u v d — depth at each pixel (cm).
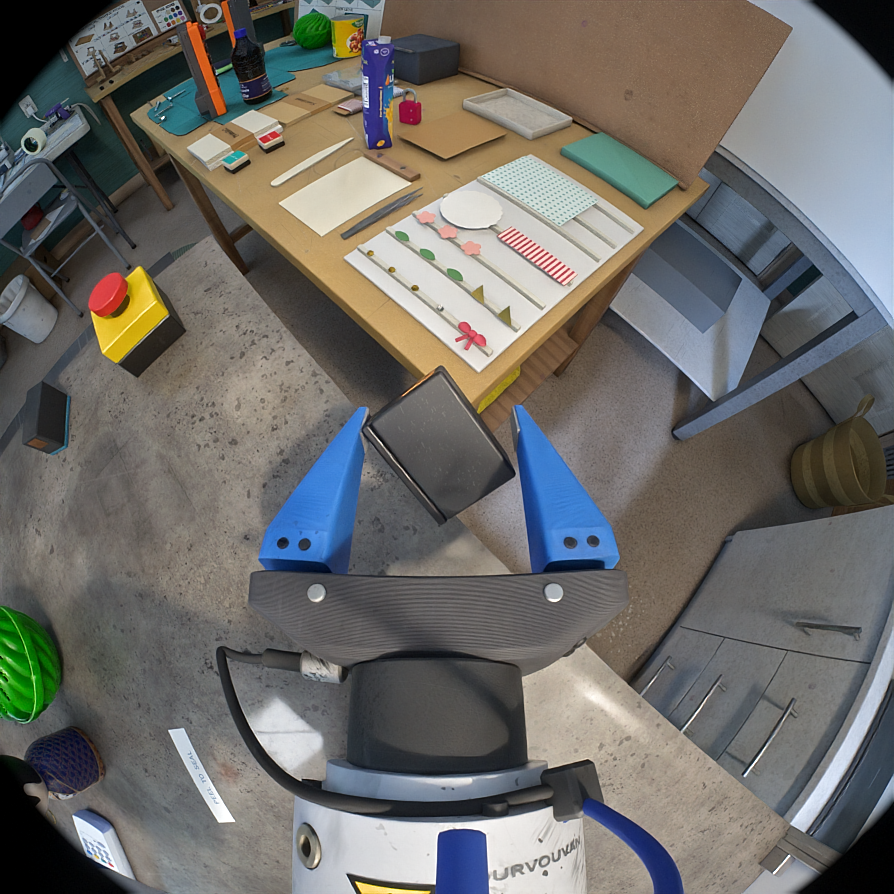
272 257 131.6
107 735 17.4
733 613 79.1
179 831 15.4
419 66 46.8
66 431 24.4
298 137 44.1
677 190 46.3
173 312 27.6
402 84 51.0
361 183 40.5
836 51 16.3
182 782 17.4
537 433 16.5
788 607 62.5
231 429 26.5
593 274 38.5
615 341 130.4
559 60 42.7
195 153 40.4
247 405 27.1
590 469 115.8
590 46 37.7
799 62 22.2
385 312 35.0
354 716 8.1
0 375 106.7
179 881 12.9
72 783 11.7
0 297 87.1
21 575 20.0
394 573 24.6
